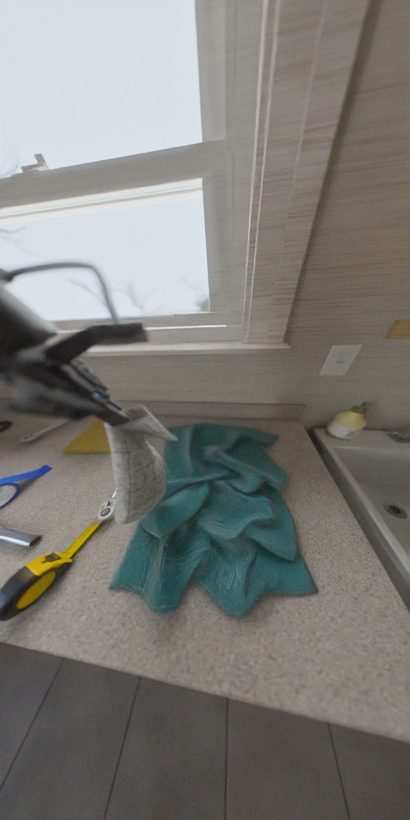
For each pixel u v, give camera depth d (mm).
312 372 490
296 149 233
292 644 211
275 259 316
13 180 324
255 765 461
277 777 448
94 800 435
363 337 407
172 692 554
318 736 488
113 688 564
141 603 246
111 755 479
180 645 213
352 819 408
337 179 252
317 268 326
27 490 415
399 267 313
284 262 312
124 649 213
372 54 191
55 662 611
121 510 251
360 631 217
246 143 266
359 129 223
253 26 208
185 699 543
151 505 287
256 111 247
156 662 204
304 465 443
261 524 311
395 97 206
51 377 129
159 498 310
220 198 313
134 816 420
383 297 347
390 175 245
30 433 618
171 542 292
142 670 200
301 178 245
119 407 203
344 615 228
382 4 174
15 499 395
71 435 597
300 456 470
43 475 452
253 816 415
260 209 275
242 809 421
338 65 189
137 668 201
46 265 125
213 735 495
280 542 290
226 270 382
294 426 586
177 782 448
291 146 232
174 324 488
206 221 335
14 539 309
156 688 561
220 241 354
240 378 532
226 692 186
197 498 347
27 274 127
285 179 251
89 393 158
